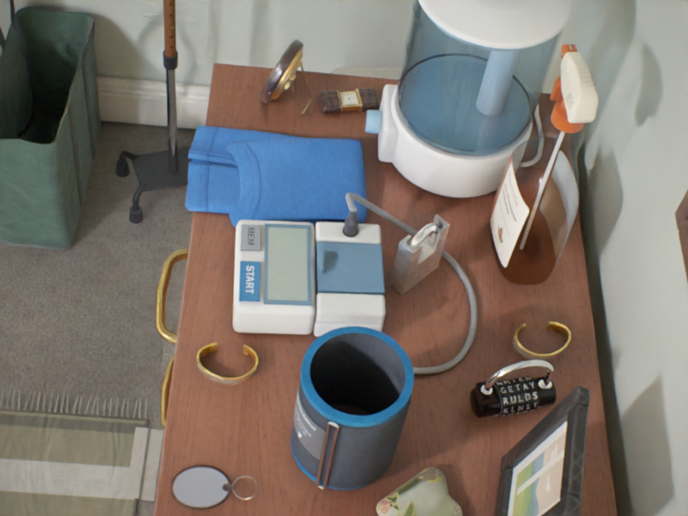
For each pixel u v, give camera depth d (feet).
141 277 7.562
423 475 3.723
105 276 7.538
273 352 4.023
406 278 4.138
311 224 4.169
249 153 4.475
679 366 3.527
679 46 3.762
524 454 3.682
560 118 3.765
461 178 4.384
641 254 3.969
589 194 4.675
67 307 7.366
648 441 3.745
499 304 4.244
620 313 4.146
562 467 3.305
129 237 7.745
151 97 8.141
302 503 3.697
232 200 4.369
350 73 7.581
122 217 7.839
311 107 4.744
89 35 7.409
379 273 4.062
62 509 6.538
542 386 3.919
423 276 4.265
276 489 3.717
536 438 3.597
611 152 4.420
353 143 4.544
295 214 4.317
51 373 7.071
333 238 4.136
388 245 4.356
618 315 4.167
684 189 3.609
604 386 4.264
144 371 7.145
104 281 7.514
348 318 3.971
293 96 4.771
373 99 4.740
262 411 3.881
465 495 3.771
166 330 4.222
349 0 7.428
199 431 3.812
